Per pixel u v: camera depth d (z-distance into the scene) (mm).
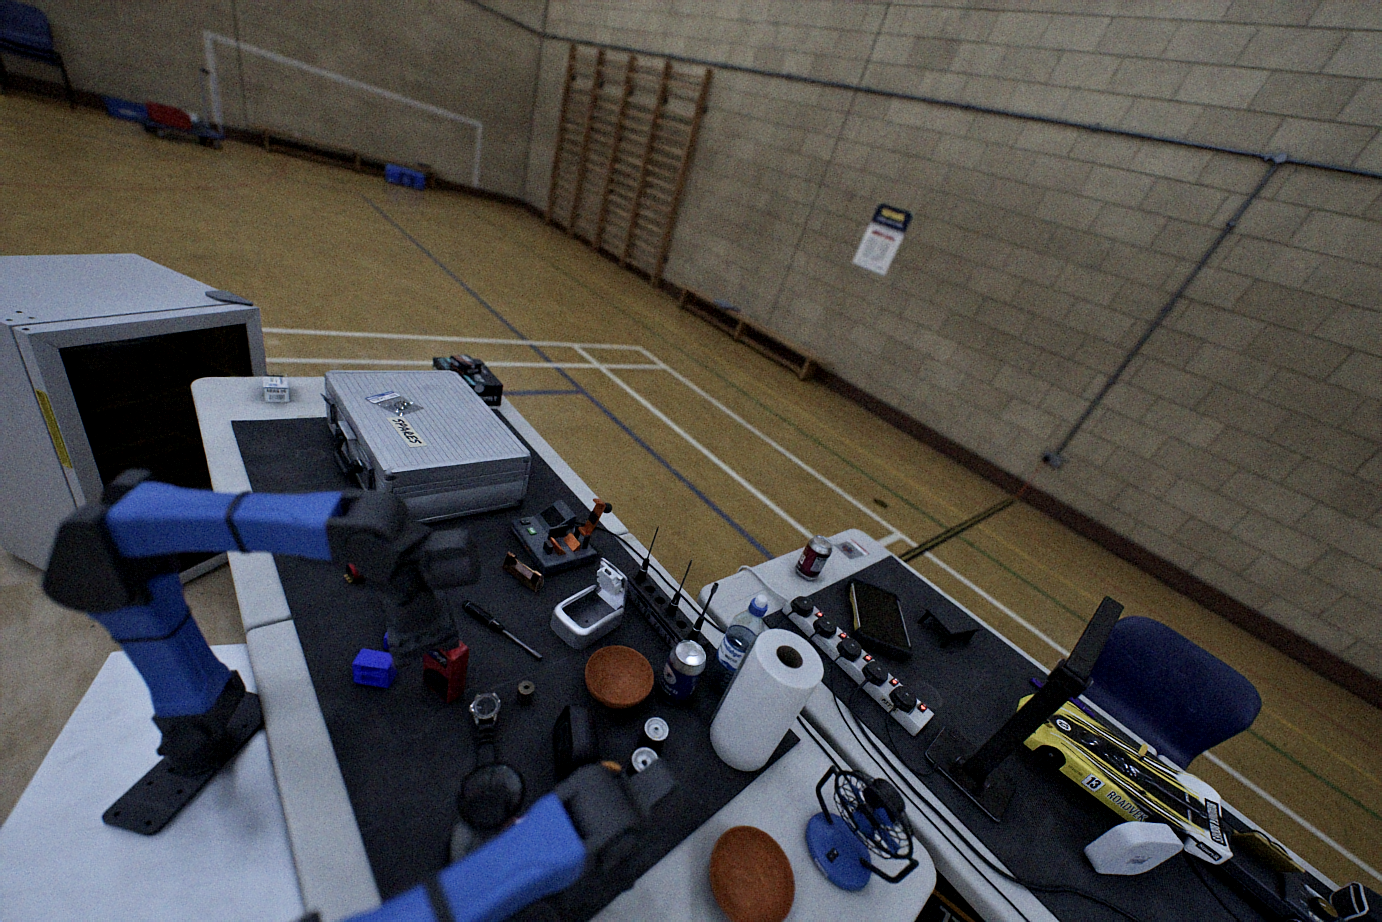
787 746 930
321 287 3936
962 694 1190
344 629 860
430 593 663
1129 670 1751
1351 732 3065
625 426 3528
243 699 809
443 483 1088
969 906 1302
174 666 612
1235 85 3494
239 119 7357
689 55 6786
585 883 588
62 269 1331
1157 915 876
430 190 8902
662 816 565
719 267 6954
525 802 726
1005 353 4700
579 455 3024
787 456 3950
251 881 649
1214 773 2379
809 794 871
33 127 5074
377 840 640
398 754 728
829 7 5378
